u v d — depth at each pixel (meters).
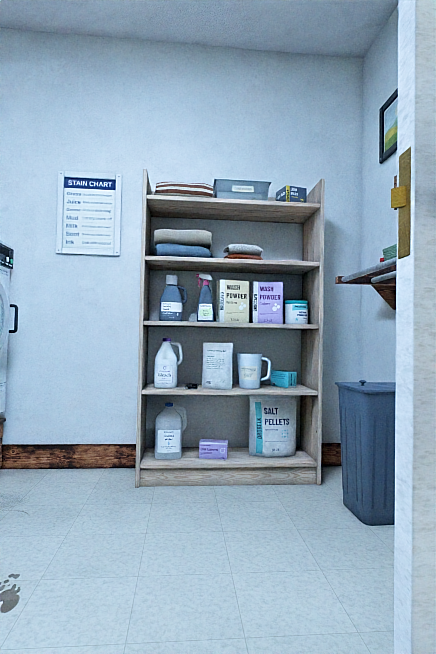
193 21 2.440
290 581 1.369
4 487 2.158
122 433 2.525
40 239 2.509
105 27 2.501
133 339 2.546
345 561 1.500
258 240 2.635
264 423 2.381
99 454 2.495
